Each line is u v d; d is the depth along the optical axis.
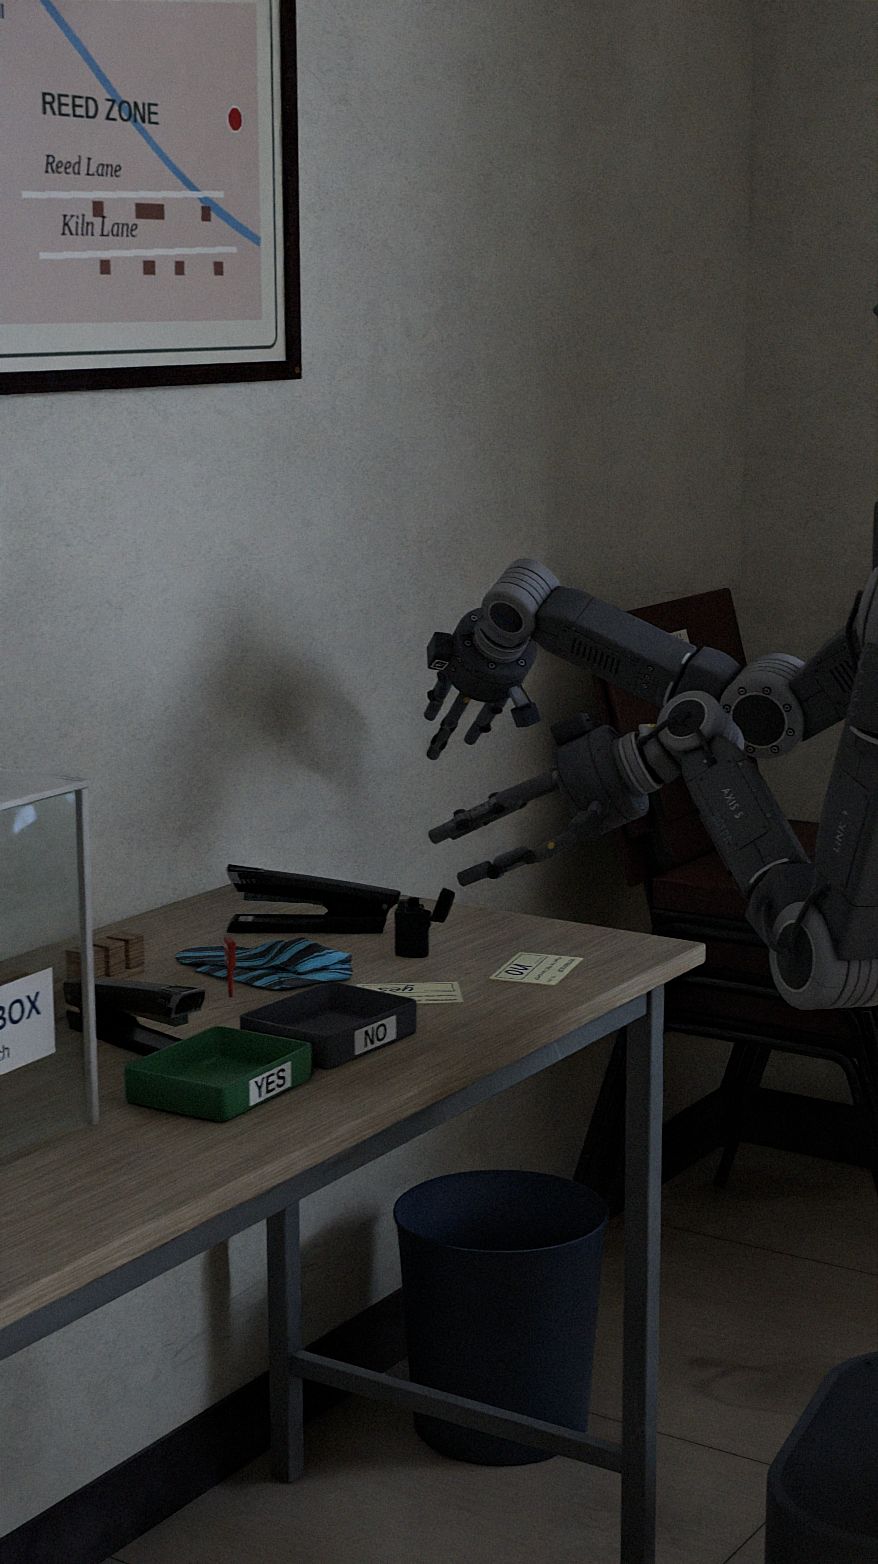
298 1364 2.784
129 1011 2.100
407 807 3.023
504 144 3.050
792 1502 2.258
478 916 2.544
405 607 2.970
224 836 2.704
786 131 3.609
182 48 2.483
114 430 2.469
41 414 2.374
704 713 2.304
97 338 2.420
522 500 3.183
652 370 3.455
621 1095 3.251
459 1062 2.059
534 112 3.104
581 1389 2.887
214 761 2.673
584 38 3.191
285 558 2.746
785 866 2.168
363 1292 3.058
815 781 3.769
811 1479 2.300
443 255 2.958
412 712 3.009
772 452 3.713
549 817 3.338
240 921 2.480
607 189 3.287
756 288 3.680
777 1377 3.089
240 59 2.566
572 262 3.228
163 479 2.545
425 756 3.047
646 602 3.517
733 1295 3.343
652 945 2.428
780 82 3.601
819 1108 3.859
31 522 2.378
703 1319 3.265
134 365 2.472
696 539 3.634
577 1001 2.236
